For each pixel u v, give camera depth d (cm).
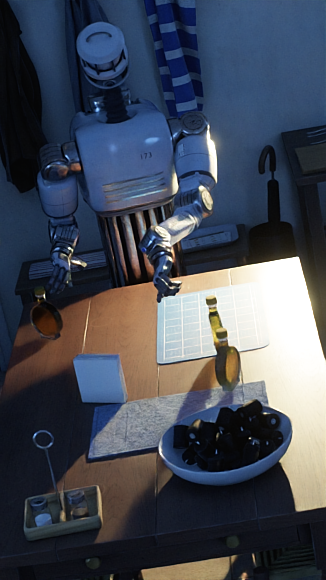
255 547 275.7
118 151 387.2
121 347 355.2
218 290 378.8
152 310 374.9
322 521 270.3
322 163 449.7
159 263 344.1
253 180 508.5
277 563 299.4
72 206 401.9
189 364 337.3
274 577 296.5
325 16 483.6
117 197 392.2
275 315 355.5
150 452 298.2
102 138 386.3
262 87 494.3
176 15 478.7
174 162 391.6
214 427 286.1
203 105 497.2
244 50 488.9
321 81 493.2
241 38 487.2
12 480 297.8
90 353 355.3
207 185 386.1
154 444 300.5
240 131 501.0
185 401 317.6
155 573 383.9
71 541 269.1
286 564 298.1
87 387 325.9
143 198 394.0
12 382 347.3
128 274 406.7
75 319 379.4
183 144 389.1
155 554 276.1
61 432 315.5
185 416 310.4
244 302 367.1
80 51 371.6
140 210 398.7
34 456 306.7
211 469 277.2
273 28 485.6
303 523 264.6
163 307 374.8
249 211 513.3
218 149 503.8
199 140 388.4
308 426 295.4
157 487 283.1
